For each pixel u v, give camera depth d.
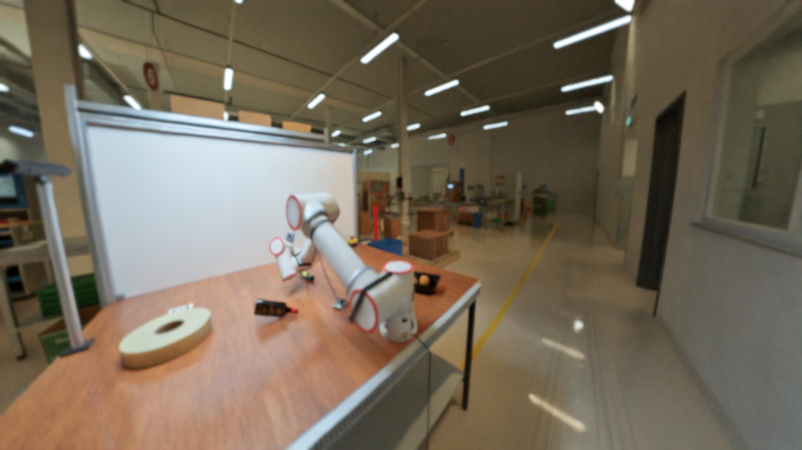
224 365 0.562
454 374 1.242
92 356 0.555
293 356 0.614
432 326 0.775
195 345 0.624
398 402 1.074
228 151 1.190
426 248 3.674
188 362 0.562
